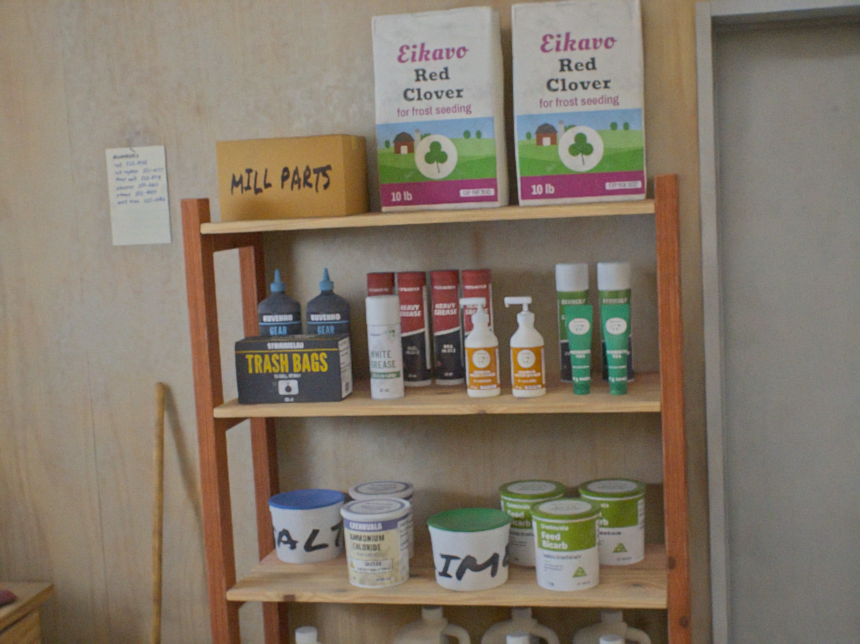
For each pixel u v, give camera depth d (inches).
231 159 98.54
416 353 102.14
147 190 111.14
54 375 115.14
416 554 105.86
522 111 97.83
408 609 110.90
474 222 105.66
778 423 110.10
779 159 107.49
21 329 115.28
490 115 98.13
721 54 107.44
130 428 114.25
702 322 102.83
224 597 98.65
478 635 109.87
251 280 107.43
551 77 97.21
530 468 107.18
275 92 107.81
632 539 100.05
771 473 110.73
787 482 110.54
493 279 105.90
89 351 114.16
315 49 106.66
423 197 100.31
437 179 99.77
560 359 100.90
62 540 116.97
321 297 103.64
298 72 107.20
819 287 108.06
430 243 106.63
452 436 108.23
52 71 111.71
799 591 111.45
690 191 101.80
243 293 107.71
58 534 116.98
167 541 114.81
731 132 108.03
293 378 97.15
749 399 110.37
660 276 88.95
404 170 100.42
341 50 106.24
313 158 97.31
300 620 113.10
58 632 118.18
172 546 114.77
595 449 105.86
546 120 97.65
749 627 112.72
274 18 107.07
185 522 114.23
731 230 108.99
